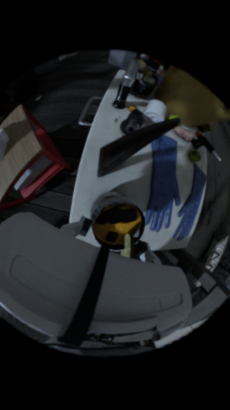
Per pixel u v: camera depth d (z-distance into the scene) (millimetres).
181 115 149
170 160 209
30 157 244
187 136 173
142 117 112
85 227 106
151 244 261
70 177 700
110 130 189
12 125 187
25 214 61
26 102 411
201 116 91
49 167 531
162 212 234
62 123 591
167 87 84
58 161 432
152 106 134
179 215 245
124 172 213
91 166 203
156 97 160
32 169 429
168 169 214
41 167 476
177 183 223
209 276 140
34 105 465
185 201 247
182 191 238
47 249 50
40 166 457
